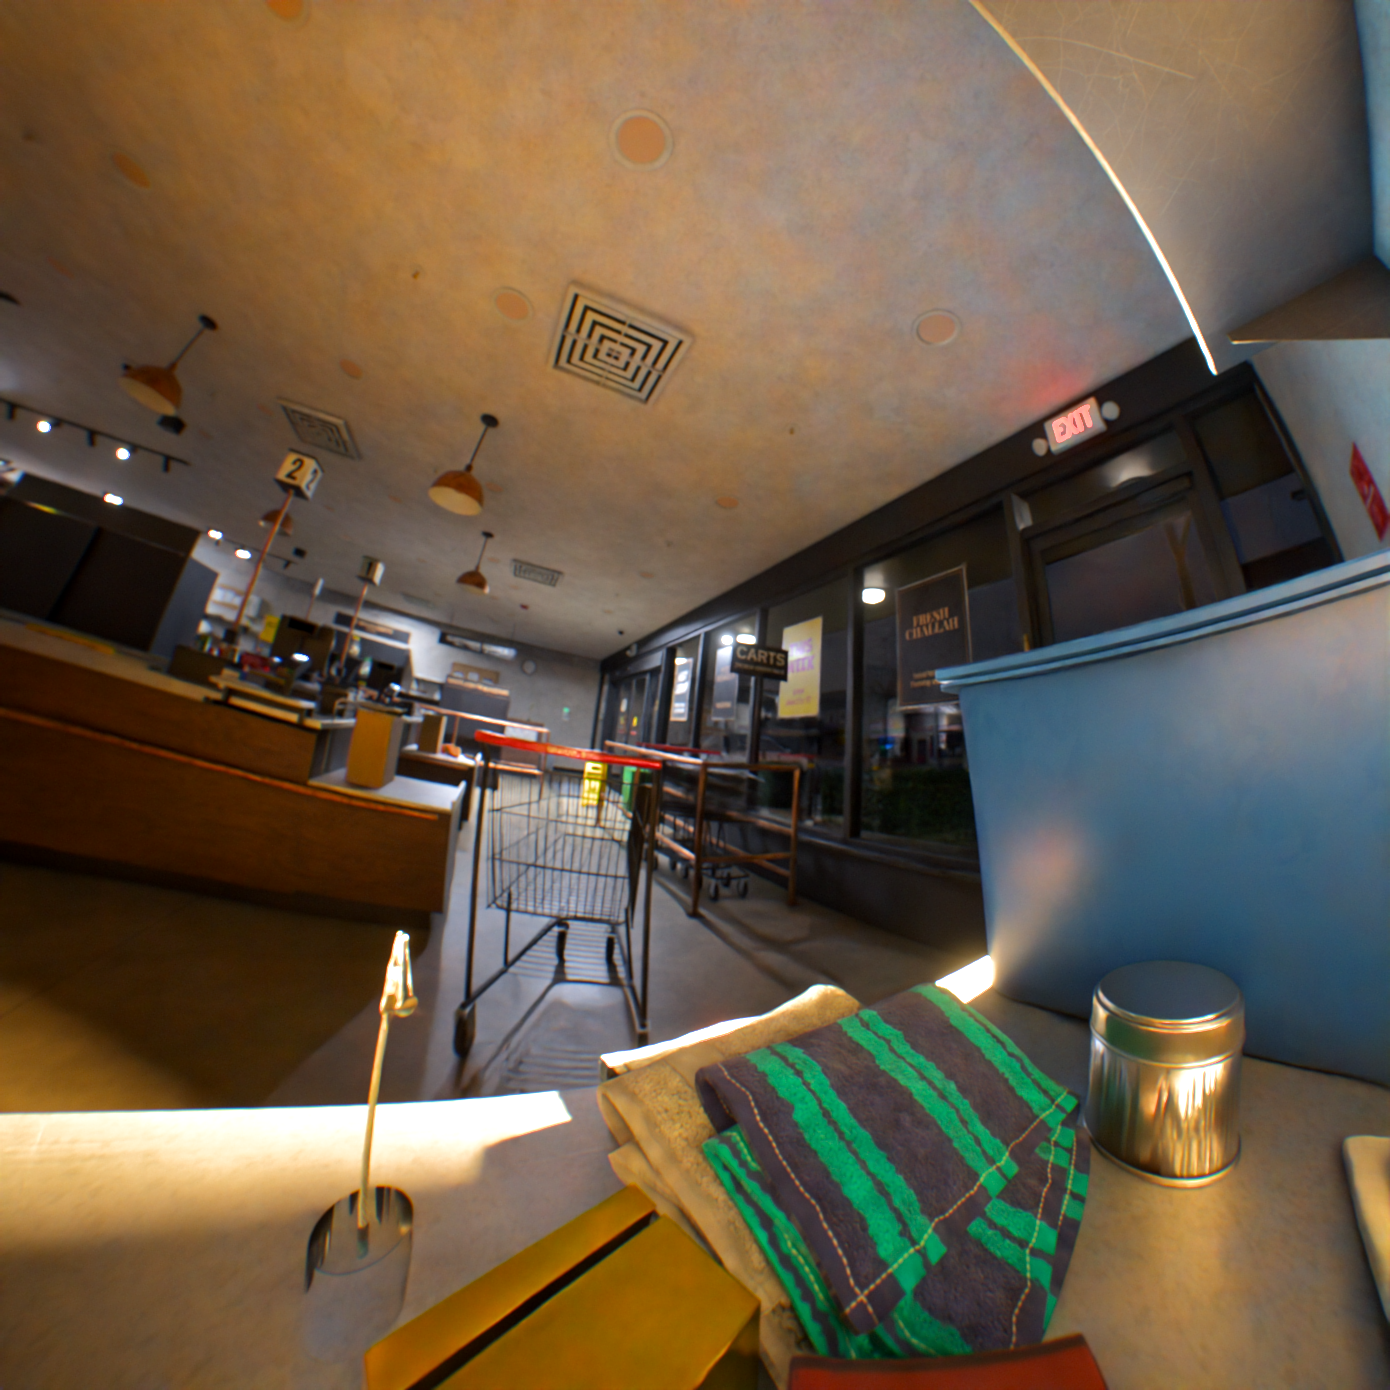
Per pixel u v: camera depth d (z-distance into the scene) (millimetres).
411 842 1373
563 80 936
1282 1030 120
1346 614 166
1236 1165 74
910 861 2207
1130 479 2539
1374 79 160
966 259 1552
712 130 1146
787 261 1620
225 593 5471
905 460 2808
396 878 1273
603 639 8167
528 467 2977
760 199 1381
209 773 927
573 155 1173
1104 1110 112
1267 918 153
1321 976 118
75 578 924
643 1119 104
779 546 4035
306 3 514
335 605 7030
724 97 1048
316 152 900
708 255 1593
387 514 3717
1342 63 165
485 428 2446
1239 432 1995
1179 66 221
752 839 3428
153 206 795
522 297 1702
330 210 1115
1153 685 257
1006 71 912
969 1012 181
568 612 6561
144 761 769
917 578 4188
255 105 683
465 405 2343
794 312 1851
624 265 1614
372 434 2532
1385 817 124
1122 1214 71
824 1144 98
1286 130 231
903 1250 62
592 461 2914
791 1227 67
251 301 1367
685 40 878
